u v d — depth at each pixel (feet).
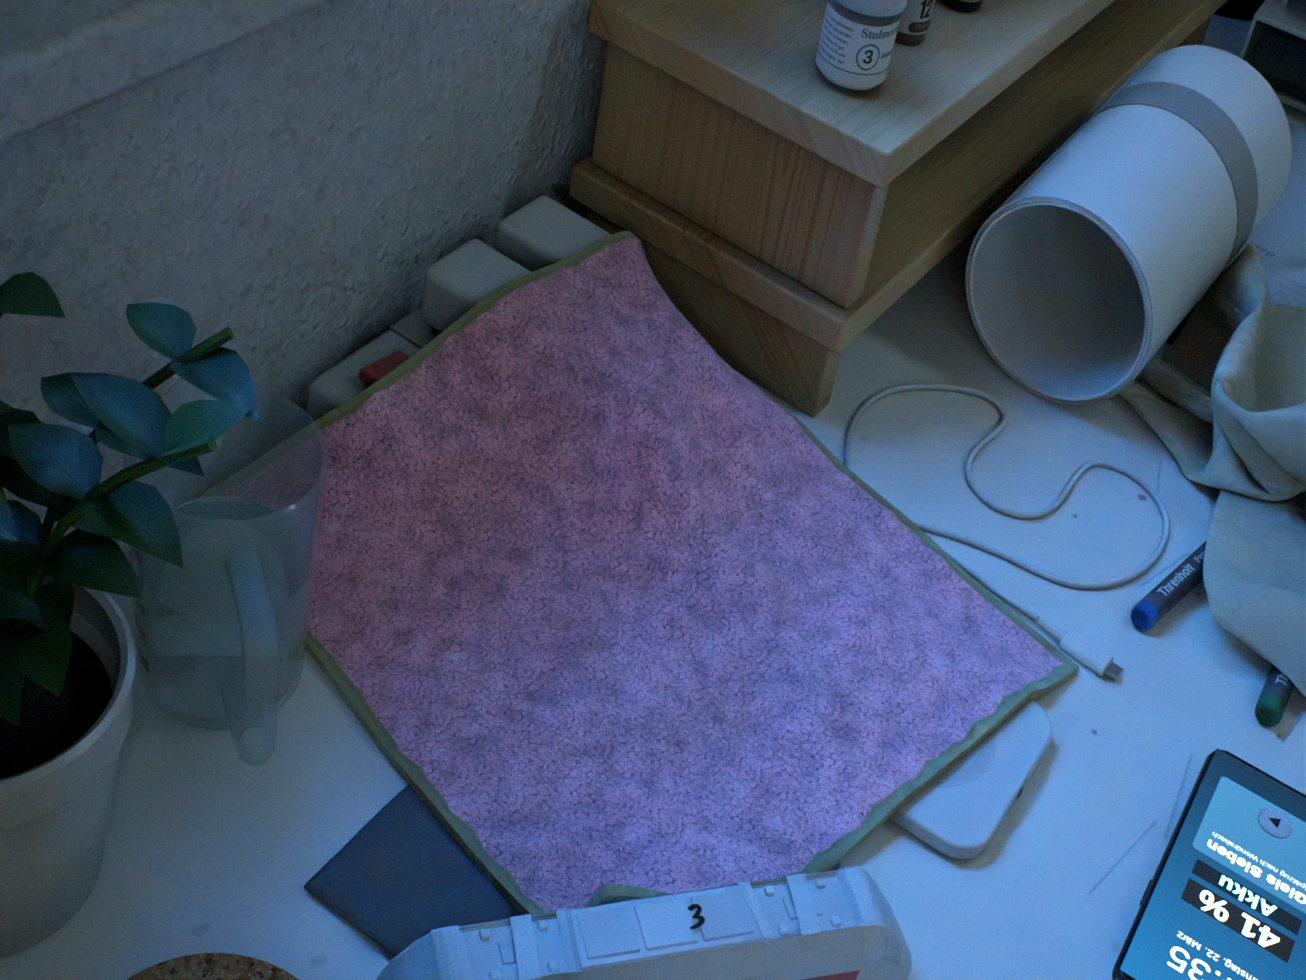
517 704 2.618
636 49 3.127
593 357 2.904
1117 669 2.893
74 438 1.958
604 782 2.542
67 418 1.984
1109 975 2.473
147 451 1.849
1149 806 2.711
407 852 2.416
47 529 2.057
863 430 3.262
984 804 2.613
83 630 2.273
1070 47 4.023
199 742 2.499
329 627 2.673
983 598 2.962
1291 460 3.096
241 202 2.661
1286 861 2.633
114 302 2.522
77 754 2.061
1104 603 3.028
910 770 2.615
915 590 2.942
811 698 2.682
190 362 1.969
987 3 3.381
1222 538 3.129
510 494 2.884
